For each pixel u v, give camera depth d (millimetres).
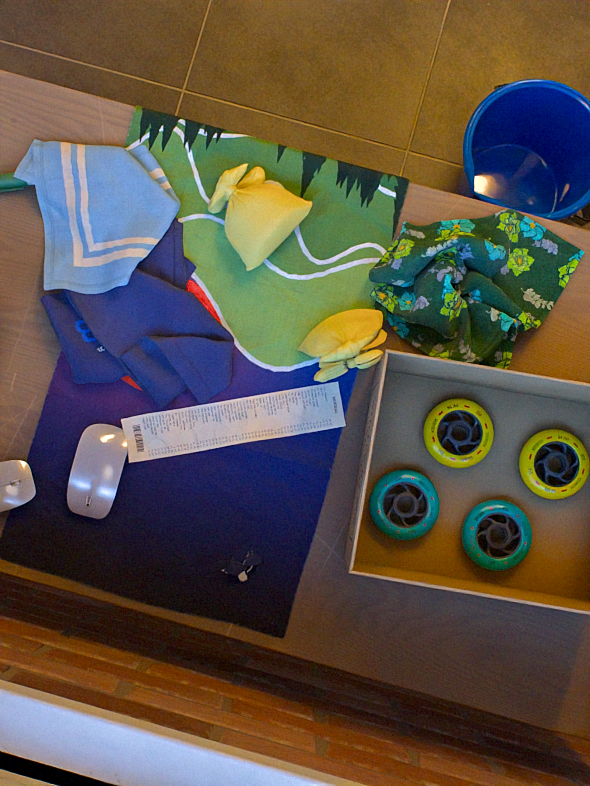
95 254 1136
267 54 2000
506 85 1718
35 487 1120
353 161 1980
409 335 1131
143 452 1122
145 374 1105
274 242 1106
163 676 1096
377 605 1109
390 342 1137
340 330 1066
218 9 2009
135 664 1110
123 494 1119
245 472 1122
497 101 1735
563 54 2001
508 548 1111
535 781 1086
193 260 1145
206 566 1112
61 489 1120
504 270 1140
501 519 1114
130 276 1103
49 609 1287
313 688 1246
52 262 1129
